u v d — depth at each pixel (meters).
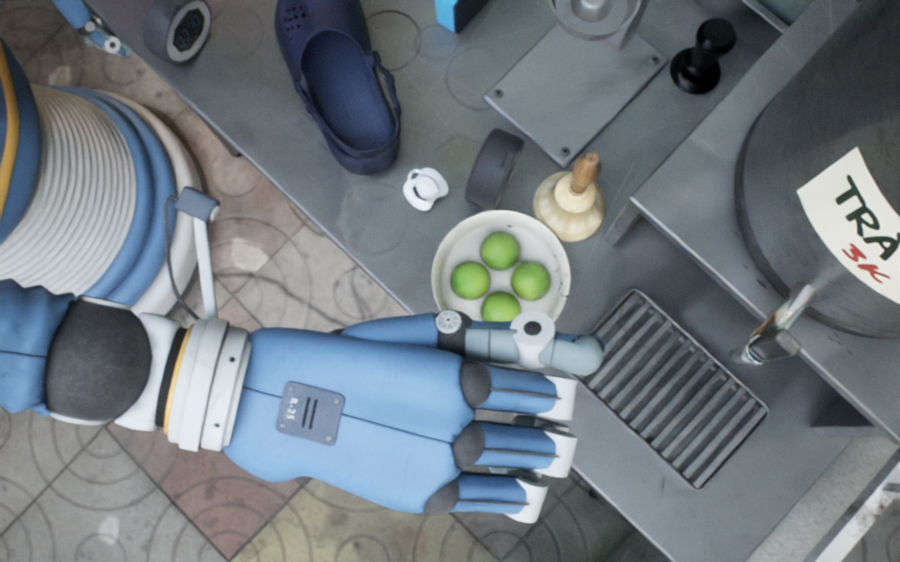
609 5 0.681
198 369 0.456
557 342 0.484
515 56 0.879
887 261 0.475
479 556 1.505
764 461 0.790
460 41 0.886
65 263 1.315
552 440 0.498
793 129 0.528
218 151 1.676
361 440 0.464
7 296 0.428
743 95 0.668
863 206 0.459
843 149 0.458
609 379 0.810
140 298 1.506
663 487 0.793
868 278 0.509
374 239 0.855
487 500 0.483
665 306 0.822
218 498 1.557
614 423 0.806
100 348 0.451
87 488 1.577
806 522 1.002
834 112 0.463
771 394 0.800
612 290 0.829
